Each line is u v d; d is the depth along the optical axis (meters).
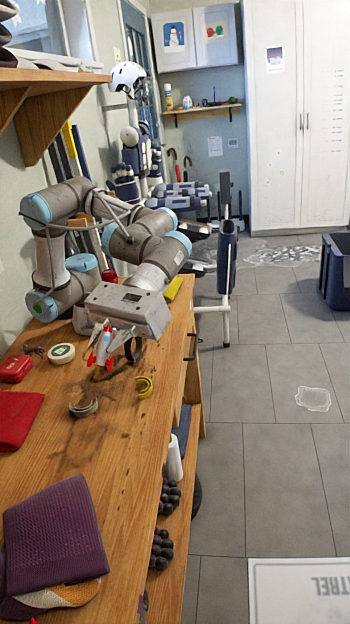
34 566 0.472
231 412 1.784
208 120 3.626
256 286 2.835
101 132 1.869
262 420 1.719
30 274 1.176
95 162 1.776
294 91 2.957
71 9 1.641
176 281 1.223
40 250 0.813
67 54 1.714
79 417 0.775
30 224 0.762
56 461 0.683
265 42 2.798
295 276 2.899
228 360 2.121
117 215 0.789
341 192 3.326
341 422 1.646
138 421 0.747
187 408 1.475
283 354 2.108
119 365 0.910
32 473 0.665
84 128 1.646
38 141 1.106
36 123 1.078
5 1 0.534
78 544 0.500
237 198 3.988
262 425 1.694
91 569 0.470
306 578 1.112
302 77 2.888
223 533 1.290
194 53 3.116
